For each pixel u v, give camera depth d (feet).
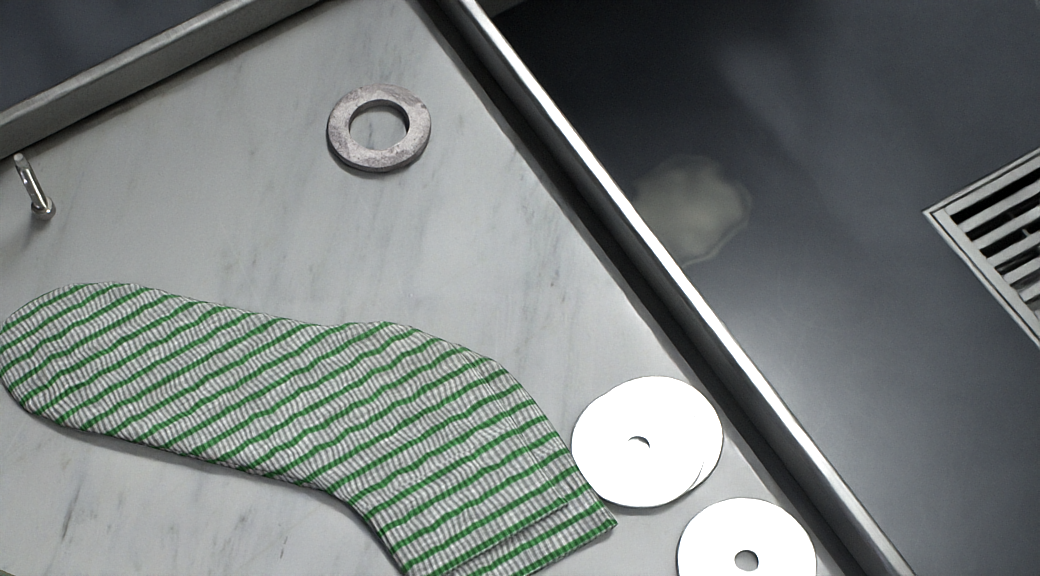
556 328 1.832
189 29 1.967
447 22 2.018
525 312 1.843
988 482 4.496
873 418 4.601
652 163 5.001
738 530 1.711
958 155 4.921
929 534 4.450
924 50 5.083
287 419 1.792
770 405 1.704
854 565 1.694
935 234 4.819
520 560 1.714
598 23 5.229
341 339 1.826
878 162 4.935
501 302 1.851
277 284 1.886
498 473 1.745
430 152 1.941
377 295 1.869
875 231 4.840
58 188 1.965
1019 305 4.707
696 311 1.756
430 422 1.776
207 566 1.752
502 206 1.902
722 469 1.747
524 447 1.756
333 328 1.834
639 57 5.162
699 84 5.102
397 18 2.024
